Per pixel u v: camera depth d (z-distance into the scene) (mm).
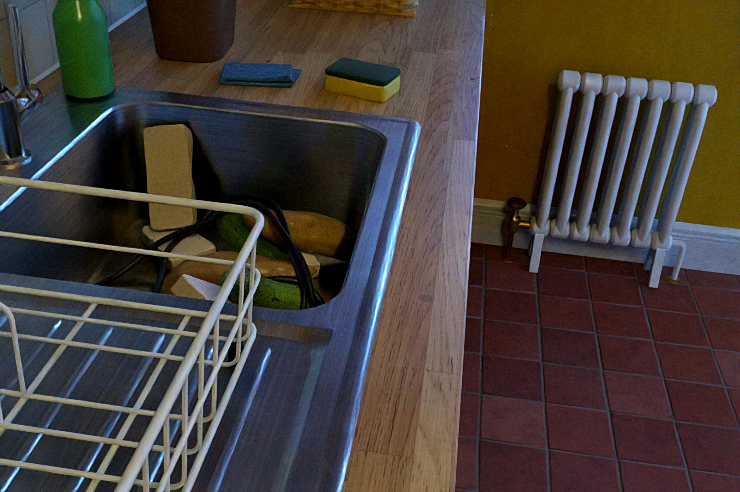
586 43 2225
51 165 905
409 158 966
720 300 2389
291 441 571
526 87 2313
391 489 539
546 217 2375
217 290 863
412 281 751
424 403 611
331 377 626
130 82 1129
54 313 643
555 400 1972
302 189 1100
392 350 663
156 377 593
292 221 1006
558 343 2165
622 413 1952
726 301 2387
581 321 2257
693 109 2196
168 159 1059
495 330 2198
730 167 2355
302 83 1167
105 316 684
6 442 558
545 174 2316
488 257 2515
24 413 583
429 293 736
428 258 786
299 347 665
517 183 2475
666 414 1954
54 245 923
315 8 1491
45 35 1119
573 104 2320
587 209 2338
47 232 906
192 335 631
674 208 2299
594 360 2113
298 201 1110
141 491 526
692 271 2518
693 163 2364
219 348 658
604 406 1965
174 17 1170
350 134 1054
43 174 889
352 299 716
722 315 2324
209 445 535
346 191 1093
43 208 894
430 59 1293
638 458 1825
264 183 1104
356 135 1053
